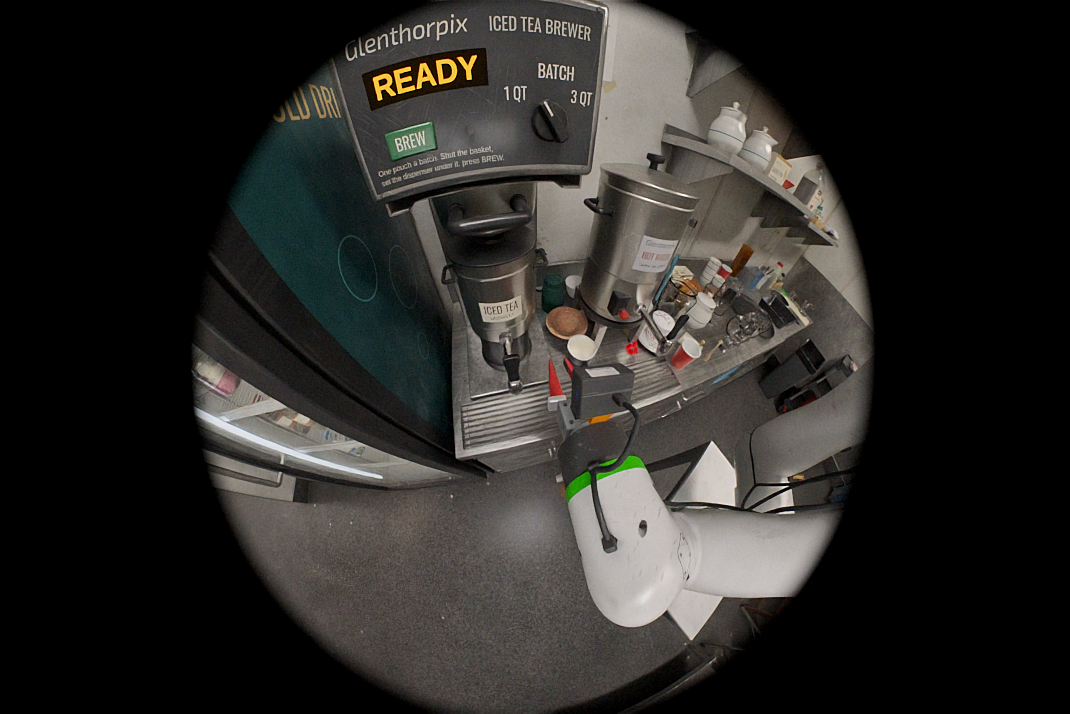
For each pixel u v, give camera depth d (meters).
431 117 0.120
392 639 0.591
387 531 0.982
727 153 0.292
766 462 0.255
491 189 0.224
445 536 1.014
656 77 0.306
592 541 0.147
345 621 0.577
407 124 0.118
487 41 0.081
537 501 1.157
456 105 0.119
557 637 0.693
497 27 0.072
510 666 0.586
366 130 0.107
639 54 0.259
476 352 0.637
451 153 0.152
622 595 0.102
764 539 0.105
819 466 0.963
